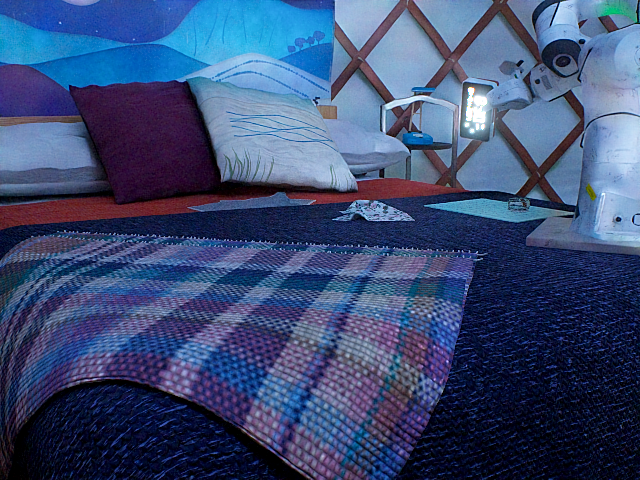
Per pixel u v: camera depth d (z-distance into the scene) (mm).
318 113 2422
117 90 2114
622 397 1106
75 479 767
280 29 2930
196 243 1400
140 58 2674
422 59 3252
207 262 1235
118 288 1070
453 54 3221
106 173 2025
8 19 2420
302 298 1023
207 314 948
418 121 3306
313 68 3021
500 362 992
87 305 998
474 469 968
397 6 3137
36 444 834
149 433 766
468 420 950
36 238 1403
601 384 1077
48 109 2551
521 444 1006
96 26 2563
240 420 791
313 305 989
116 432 766
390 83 3249
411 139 3024
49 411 829
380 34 3144
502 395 980
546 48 1663
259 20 2870
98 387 804
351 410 857
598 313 1115
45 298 1067
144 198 2027
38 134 2076
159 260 1249
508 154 3389
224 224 1643
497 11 3208
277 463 814
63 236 1433
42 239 1389
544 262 1287
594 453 1085
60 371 846
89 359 834
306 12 2959
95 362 826
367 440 857
